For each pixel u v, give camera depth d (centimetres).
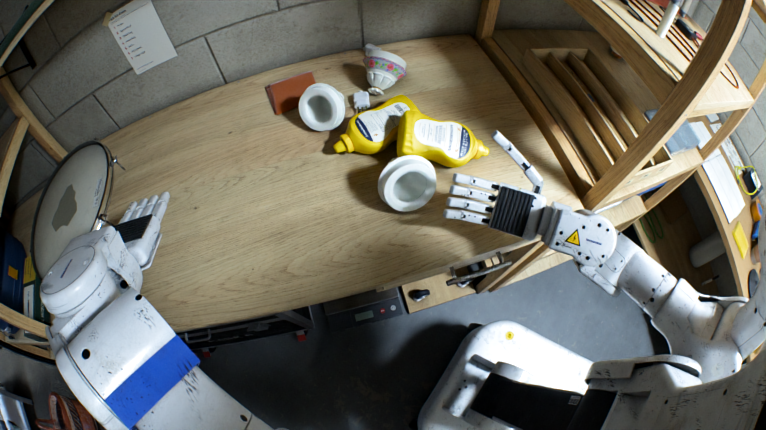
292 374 122.0
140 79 65.9
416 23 81.3
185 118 75.0
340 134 70.1
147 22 53.0
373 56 68.3
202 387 16.7
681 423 15.4
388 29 81.1
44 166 67.6
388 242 59.0
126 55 57.2
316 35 76.7
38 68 40.0
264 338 116.7
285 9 66.7
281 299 54.4
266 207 62.5
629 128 64.9
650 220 123.9
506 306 133.6
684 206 125.5
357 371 123.0
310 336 129.5
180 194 64.4
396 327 131.2
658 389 23.6
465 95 75.3
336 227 60.4
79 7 36.8
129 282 23.6
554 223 45.2
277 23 69.6
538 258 93.9
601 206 61.7
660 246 117.6
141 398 13.1
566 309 131.2
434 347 127.0
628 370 32.2
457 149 61.2
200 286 55.2
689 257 113.7
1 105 34.6
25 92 41.3
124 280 25.4
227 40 68.4
